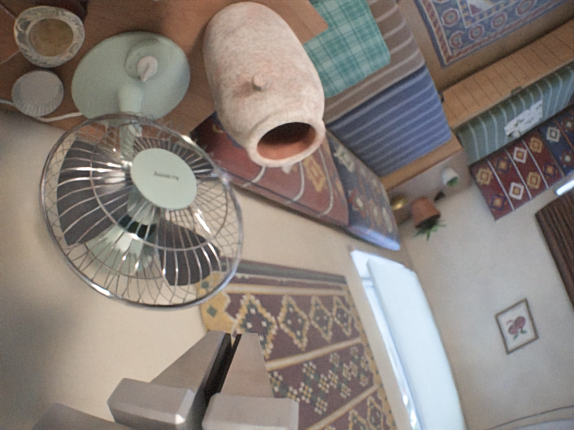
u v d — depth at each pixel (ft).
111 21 1.290
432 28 5.030
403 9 4.578
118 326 1.592
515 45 5.651
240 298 2.471
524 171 6.775
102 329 1.502
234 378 0.269
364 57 3.385
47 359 1.154
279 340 2.585
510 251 7.176
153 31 1.453
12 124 1.448
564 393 5.541
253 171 2.695
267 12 1.361
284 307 2.870
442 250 8.222
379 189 6.084
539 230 6.784
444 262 8.130
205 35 1.439
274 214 3.648
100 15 1.227
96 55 1.377
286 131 1.520
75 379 1.225
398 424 3.647
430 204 7.539
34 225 1.408
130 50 1.425
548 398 5.689
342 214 4.057
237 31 1.264
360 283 4.806
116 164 1.154
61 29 1.105
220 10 1.434
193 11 1.428
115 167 1.151
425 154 6.571
